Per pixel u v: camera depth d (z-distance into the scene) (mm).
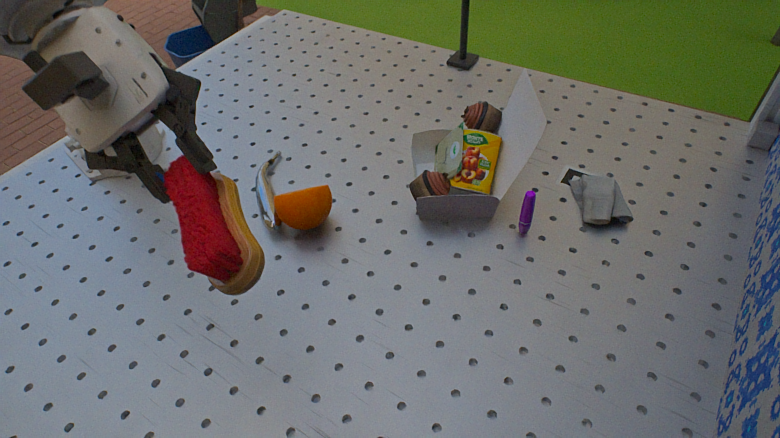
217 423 630
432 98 1107
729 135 947
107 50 427
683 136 955
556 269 759
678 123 983
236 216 464
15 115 2840
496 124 864
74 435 633
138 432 630
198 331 728
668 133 964
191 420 636
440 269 775
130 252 847
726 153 913
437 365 664
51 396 672
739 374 577
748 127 959
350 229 848
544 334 685
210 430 625
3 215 936
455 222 842
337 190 919
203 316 745
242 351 700
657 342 666
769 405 465
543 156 944
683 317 687
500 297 731
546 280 746
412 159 915
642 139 957
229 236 428
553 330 688
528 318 704
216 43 2392
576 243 792
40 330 749
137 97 432
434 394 637
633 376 635
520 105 806
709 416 594
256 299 760
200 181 458
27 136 2681
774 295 572
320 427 618
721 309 692
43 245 874
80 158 1029
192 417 638
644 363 645
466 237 817
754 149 915
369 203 889
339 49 1296
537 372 647
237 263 421
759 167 881
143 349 713
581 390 627
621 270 749
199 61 1305
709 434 580
